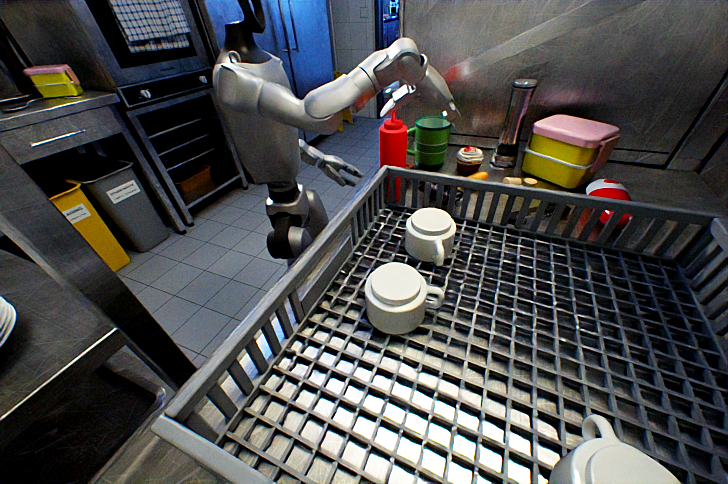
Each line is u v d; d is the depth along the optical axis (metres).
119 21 1.405
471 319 0.413
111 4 1.368
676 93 0.646
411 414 0.323
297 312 0.385
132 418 0.629
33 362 0.381
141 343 0.450
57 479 0.557
